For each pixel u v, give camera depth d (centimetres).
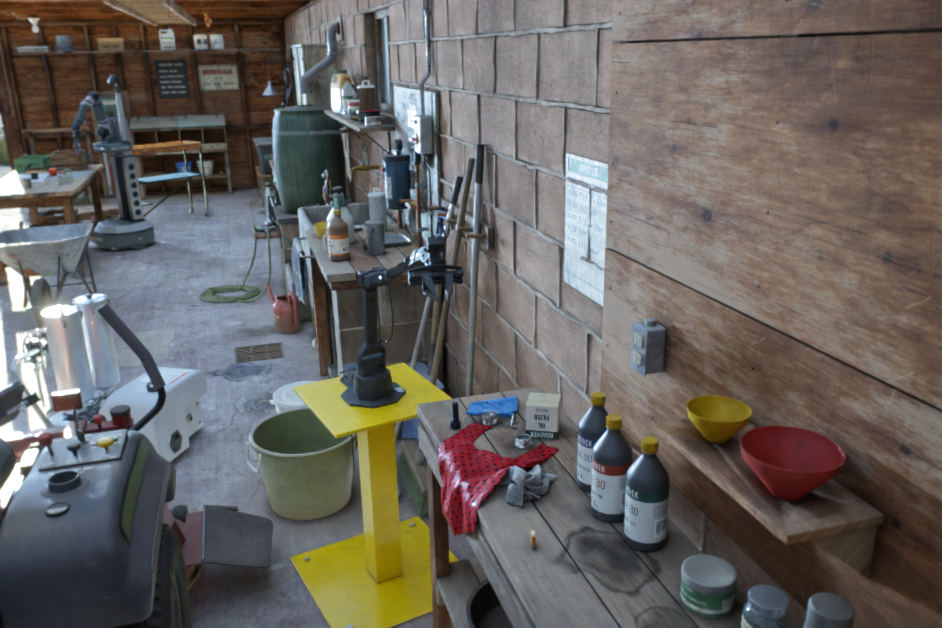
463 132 322.9
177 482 358.2
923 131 103.0
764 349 139.8
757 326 141.0
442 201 357.2
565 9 216.4
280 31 1109.6
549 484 189.4
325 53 644.3
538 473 185.4
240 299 622.4
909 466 111.2
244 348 524.2
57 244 550.4
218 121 1085.1
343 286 363.3
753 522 148.6
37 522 172.9
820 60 119.3
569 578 155.6
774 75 129.6
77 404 294.6
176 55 1079.8
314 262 452.8
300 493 320.8
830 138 119.1
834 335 122.7
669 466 177.1
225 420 418.4
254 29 1098.9
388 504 278.5
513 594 156.8
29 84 1038.8
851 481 122.6
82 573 170.5
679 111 157.8
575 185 221.8
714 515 161.3
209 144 1082.8
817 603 117.4
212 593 283.6
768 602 131.3
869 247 114.0
